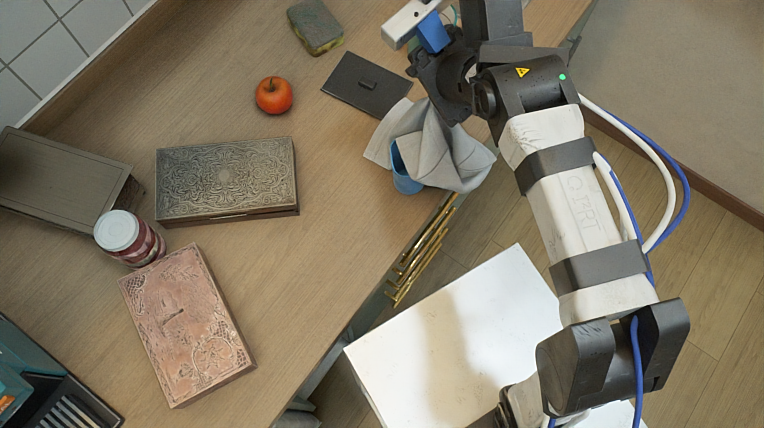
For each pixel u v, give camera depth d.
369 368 0.869
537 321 0.899
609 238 0.462
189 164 0.901
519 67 0.517
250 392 0.836
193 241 0.908
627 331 0.483
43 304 0.870
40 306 0.868
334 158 0.962
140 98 0.989
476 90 0.545
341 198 0.939
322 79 1.011
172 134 0.969
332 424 1.668
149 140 0.964
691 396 1.721
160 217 0.871
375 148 0.966
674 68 1.611
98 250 0.899
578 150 0.482
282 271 0.896
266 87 0.944
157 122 0.975
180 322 0.819
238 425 0.821
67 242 0.902
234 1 1.061
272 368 0.848
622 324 0.489
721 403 1.717
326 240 0.915
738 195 1.852
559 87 0.511
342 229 0.921
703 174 1.876
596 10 1.621
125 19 0.967
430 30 0.634
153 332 0.813
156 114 0.980
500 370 0.873
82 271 0.888
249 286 0.887
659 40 1.568
